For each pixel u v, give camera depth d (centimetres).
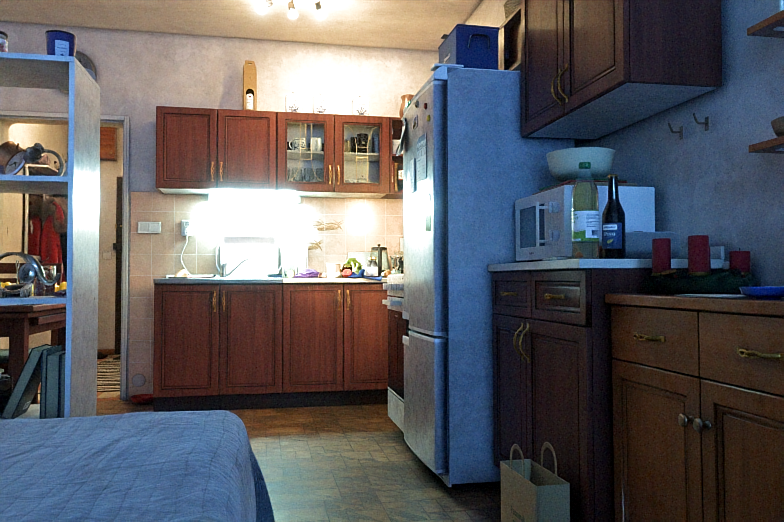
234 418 160.0
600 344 194.2
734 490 142.8
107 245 769.4
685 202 224.9
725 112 206.0
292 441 352.6
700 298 150.9
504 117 277.8
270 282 439.3
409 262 309.9
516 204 271.3
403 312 325.3
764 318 133.5
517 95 279.2
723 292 172.0
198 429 142.2
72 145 207.6
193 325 432.4
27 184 213.0
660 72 200.7
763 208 190.3
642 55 199.7
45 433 143.6
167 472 111.6
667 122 235.1
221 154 463.5
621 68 199.9
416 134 296.3
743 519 140.2
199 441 131.1
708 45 204.0
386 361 455.7
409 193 310.4
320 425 390.8
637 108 230.8
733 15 203.0
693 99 221.2
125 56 483.9
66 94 475.6
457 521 236.2
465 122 274.5
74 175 208.3
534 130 265.1
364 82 516.7
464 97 274.7
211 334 434.2
